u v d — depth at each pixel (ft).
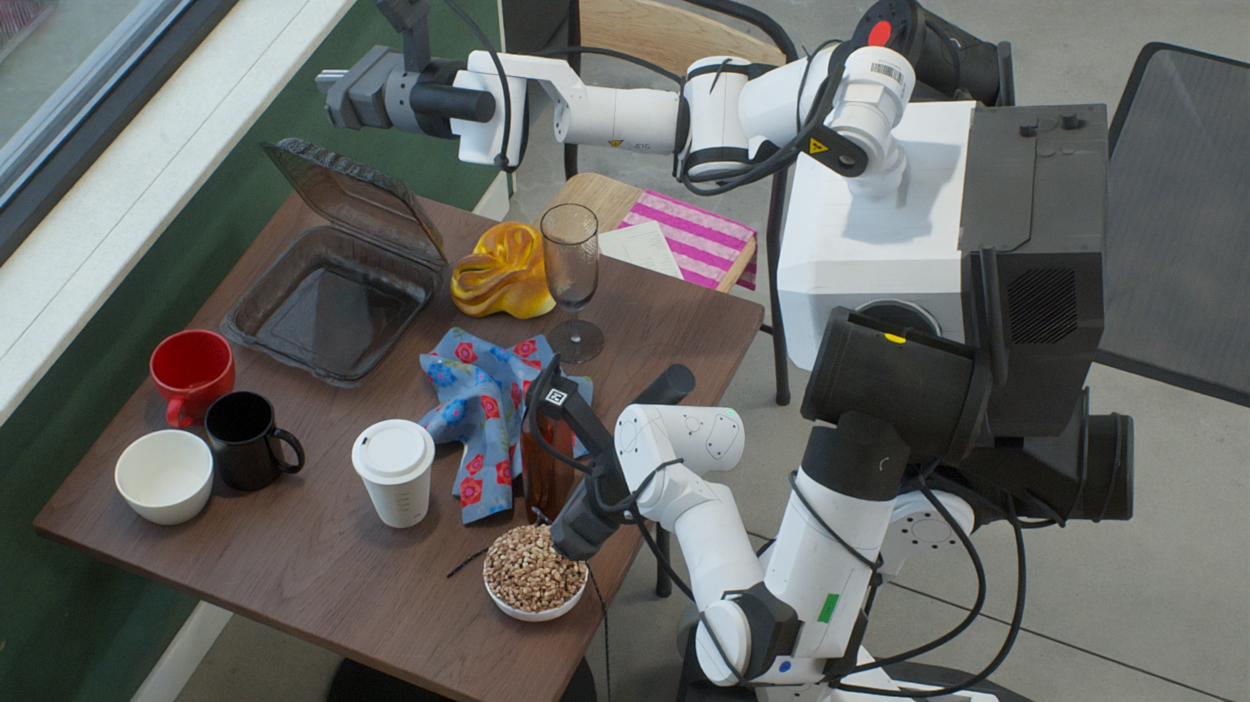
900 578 10.292
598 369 8.081
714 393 7.988
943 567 10.333
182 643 9.760
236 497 7.680
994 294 5.579
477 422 7.733
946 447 5.445
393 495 7.348
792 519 5.639
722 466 6.462
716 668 5.805
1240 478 10.684
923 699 8.543
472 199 11.602
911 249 5.708
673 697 9.846
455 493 7.634
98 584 8.867
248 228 9.139
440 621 7.291
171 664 9.719
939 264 5.659
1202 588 10.223
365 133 9.982
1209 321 11.392
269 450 7.578
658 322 8.245
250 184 9.025
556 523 6.780
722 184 7.116
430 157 10.838
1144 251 11.764
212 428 7.608
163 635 9.626
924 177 5.899
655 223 9.908
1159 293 11.541
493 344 7.909
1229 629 10.057
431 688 7.167
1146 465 10.752
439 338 8.205
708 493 6.187
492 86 6.827
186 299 8.805
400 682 9.861
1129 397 11.067
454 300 8.296
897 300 5.701
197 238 8.727
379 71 7.186
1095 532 10.465
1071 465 6.557
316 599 7.363
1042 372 5.990
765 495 10.658
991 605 10.174
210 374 7.977
